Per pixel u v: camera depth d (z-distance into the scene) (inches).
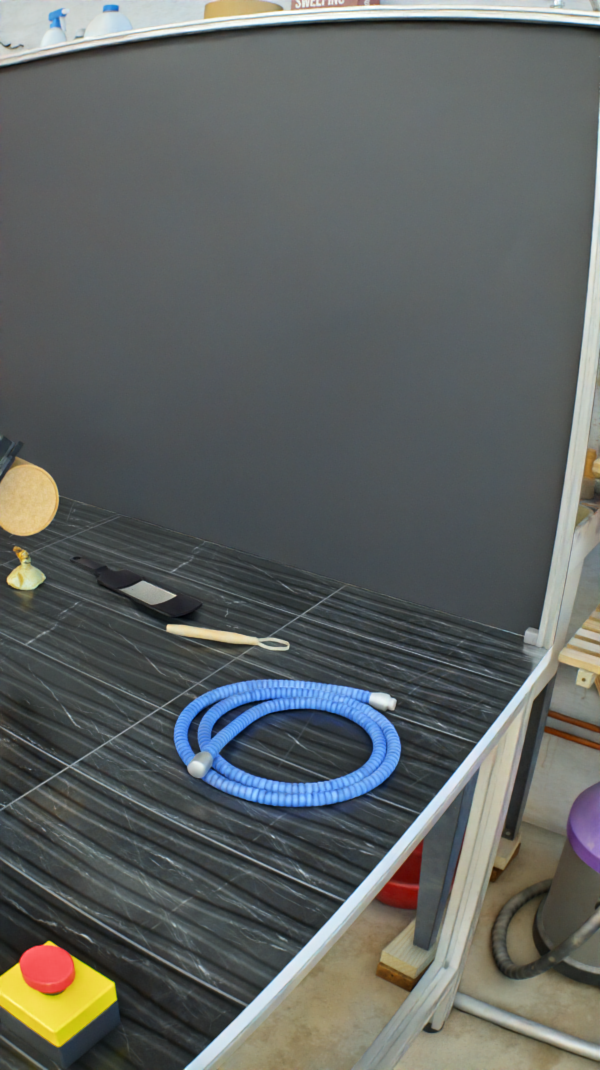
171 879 29.65
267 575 54.98
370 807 34.35
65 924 26.86
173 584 52.93
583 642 63.12
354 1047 57.78
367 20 42.86
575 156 39.73
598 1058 54.46
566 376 43.61
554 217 41.39
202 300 54.29
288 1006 61.67
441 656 46.47
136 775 35.34
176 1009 23.88
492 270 44.06
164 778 35.32
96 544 57.89
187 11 81.28
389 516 51.57
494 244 43.56
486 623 50.08
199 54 49.10
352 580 54.18
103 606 49.59
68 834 31.36
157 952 26.16
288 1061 56.23
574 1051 55.57
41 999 21.26
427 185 44.46
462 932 54.48
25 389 65.25
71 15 90.20
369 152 45.58
